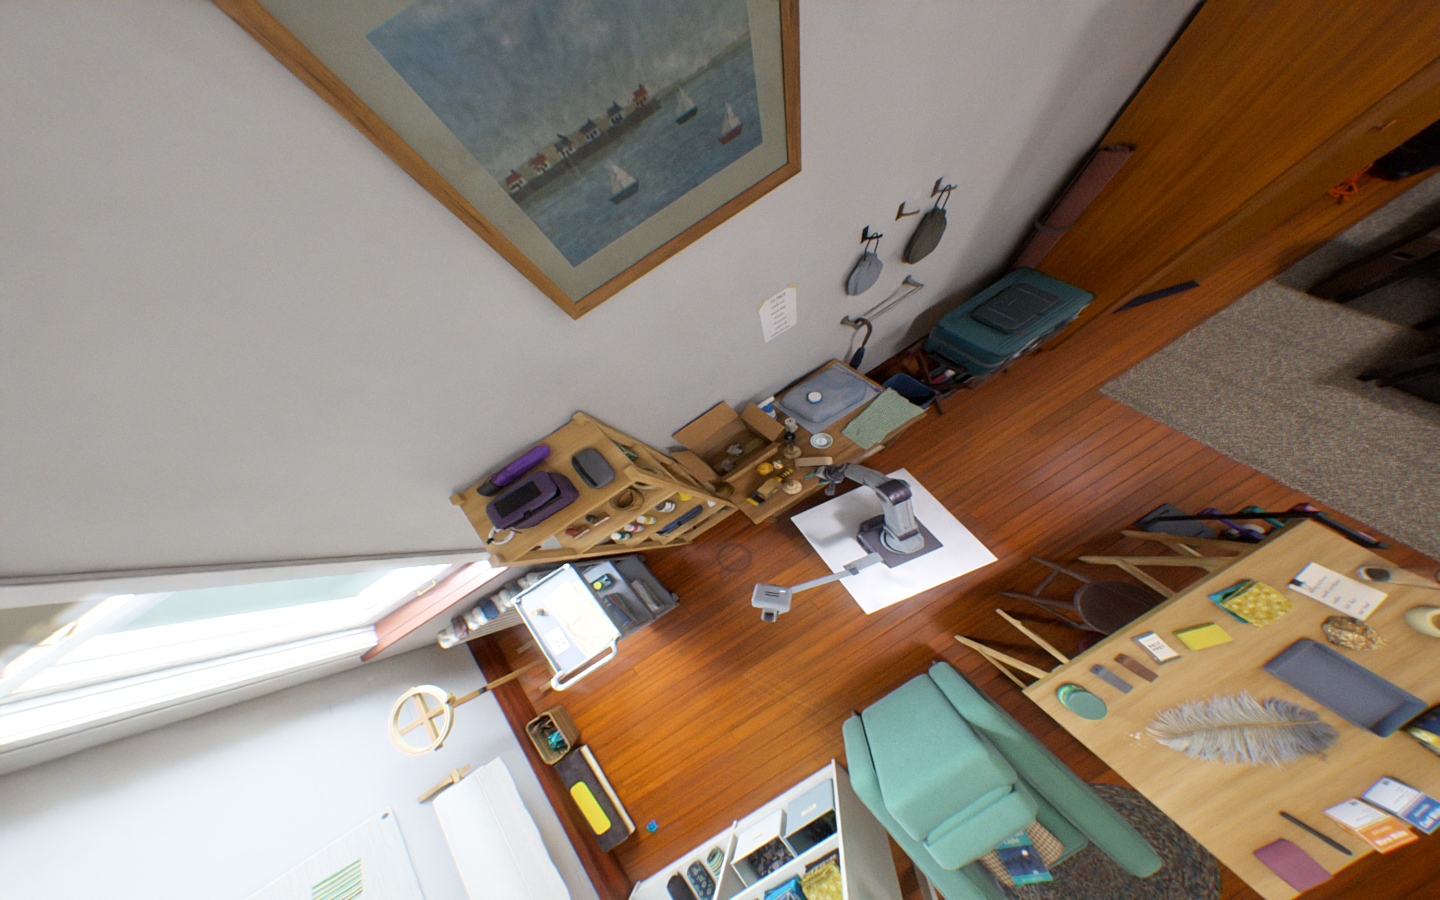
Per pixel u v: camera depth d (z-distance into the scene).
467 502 0.964
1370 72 0.852
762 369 1.381
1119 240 1.444
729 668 1.992
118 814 1.032
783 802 1.691
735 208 0.684
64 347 0.399
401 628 1.576
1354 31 0.828
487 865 1.349
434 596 1.590
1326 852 0.902
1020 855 1.178
